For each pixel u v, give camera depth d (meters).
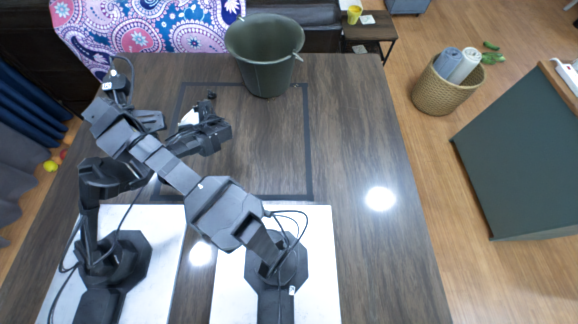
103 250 0.672
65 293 0.692
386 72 2.214
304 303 0.684
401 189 0.866
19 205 1.598
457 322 1.301
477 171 1.588
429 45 2.401
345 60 1.188
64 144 1.827
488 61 2.244
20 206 1.595
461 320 1.306
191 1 1.162
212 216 0.366
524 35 2.490
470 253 1.470
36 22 1.171
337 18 1.224
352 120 1.012
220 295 0.692
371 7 2.710
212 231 0.353
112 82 0.496
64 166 0.902
